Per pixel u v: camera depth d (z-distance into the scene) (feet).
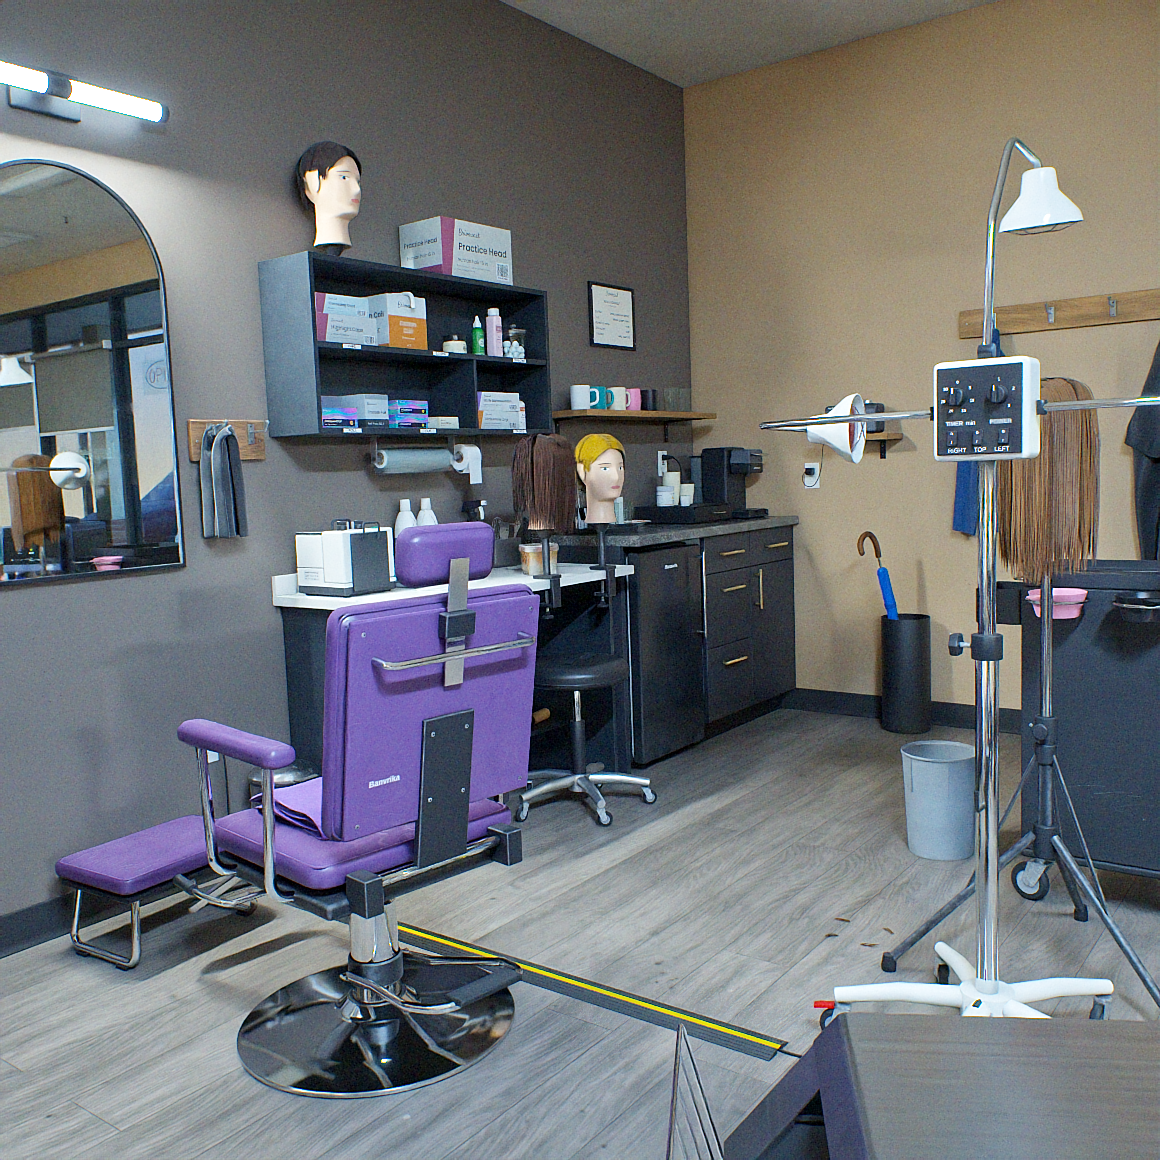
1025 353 14.283
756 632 15.660
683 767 13.793
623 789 12.952
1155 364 13.107
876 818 11.574
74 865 8.804
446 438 12.948
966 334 14.641
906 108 14.877
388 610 6.403
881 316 15.373
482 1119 6.465
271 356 10.776
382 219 12.047
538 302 13.197
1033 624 8.966
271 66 10.827
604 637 13.093
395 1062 6.992
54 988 8.363
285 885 6.882
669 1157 3.124
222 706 10.592
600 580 12.513
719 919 9.167
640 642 13.361
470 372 12.252
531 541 14.056
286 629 11.093
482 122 13.285
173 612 10.141
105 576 9.599
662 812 12.041
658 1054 7.105
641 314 16.141
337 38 11.475
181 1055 7.316
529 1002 7.863
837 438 8.123
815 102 15.631
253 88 10.668
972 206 14.493
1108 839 8.788
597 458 12.132
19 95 8.832
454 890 10.021
